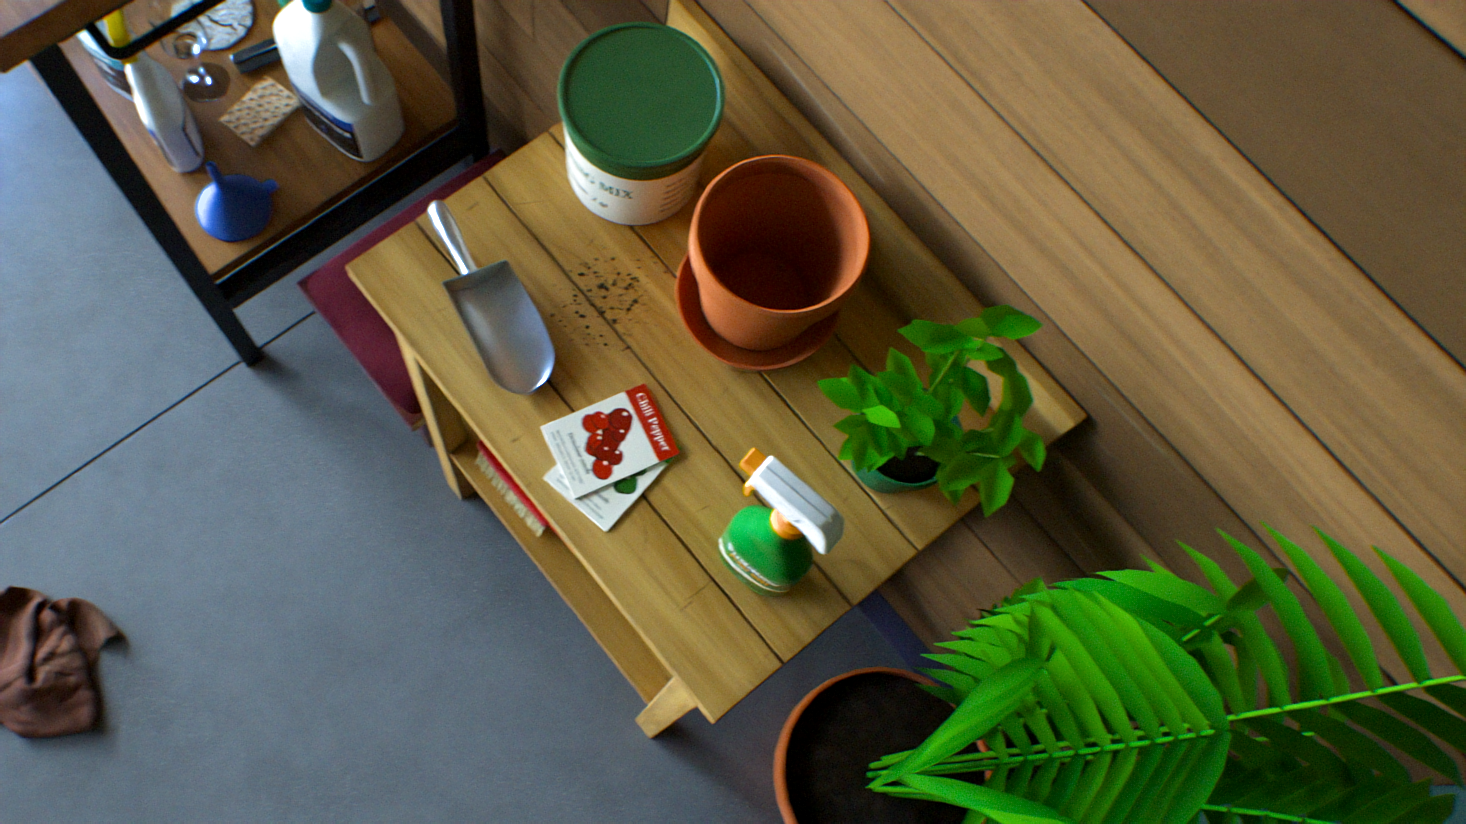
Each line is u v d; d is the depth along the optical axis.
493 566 1.834
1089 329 0.942
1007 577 1.353
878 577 1.055
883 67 0.949
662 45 1.063
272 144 1.751
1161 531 1.037
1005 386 0.901
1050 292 0.954
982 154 0.915
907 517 1.073
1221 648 0.786
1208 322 0.825
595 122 1.037
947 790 0.853
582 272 1.130
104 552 1.811
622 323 1.116
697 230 0.990
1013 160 0.889
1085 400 1.008
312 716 1.754
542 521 1.532
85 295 1.934
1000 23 0.810
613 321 1.116
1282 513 0.886
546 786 1.740
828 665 1.813
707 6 1.112
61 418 1.871
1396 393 0.726
